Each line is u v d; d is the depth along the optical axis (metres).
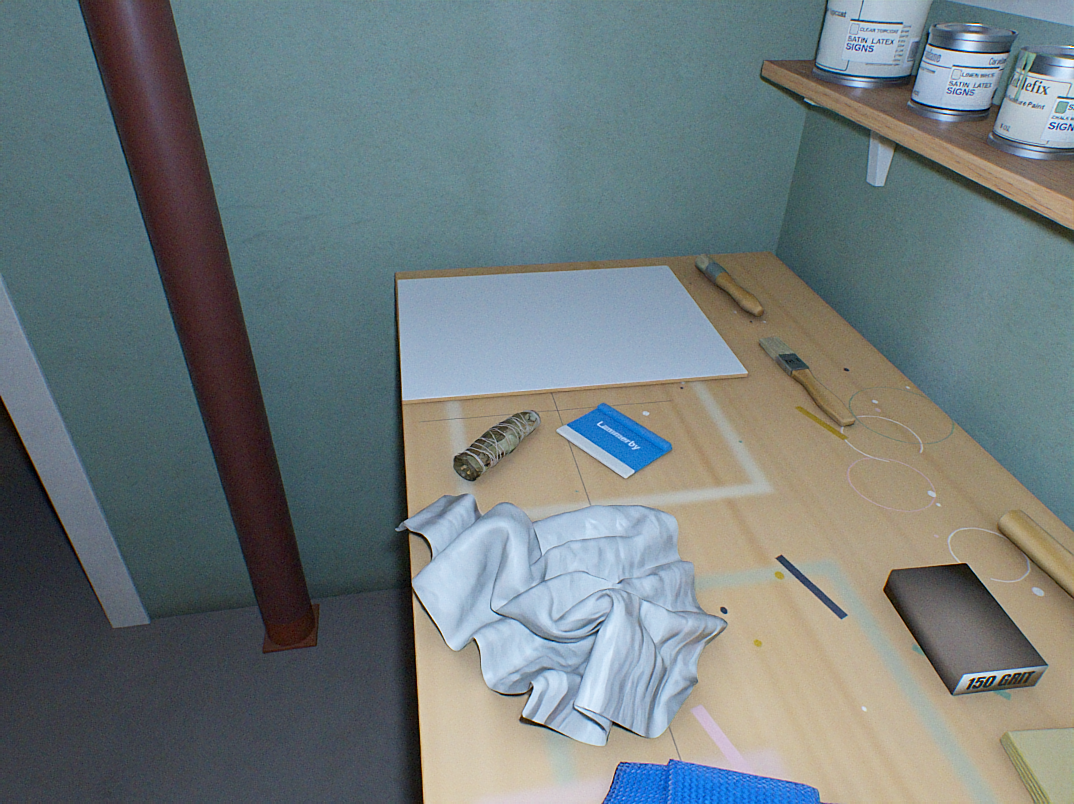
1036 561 0.627
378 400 1.264
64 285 1.055
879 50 0.787
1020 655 0.531
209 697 1.322
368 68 0.968
